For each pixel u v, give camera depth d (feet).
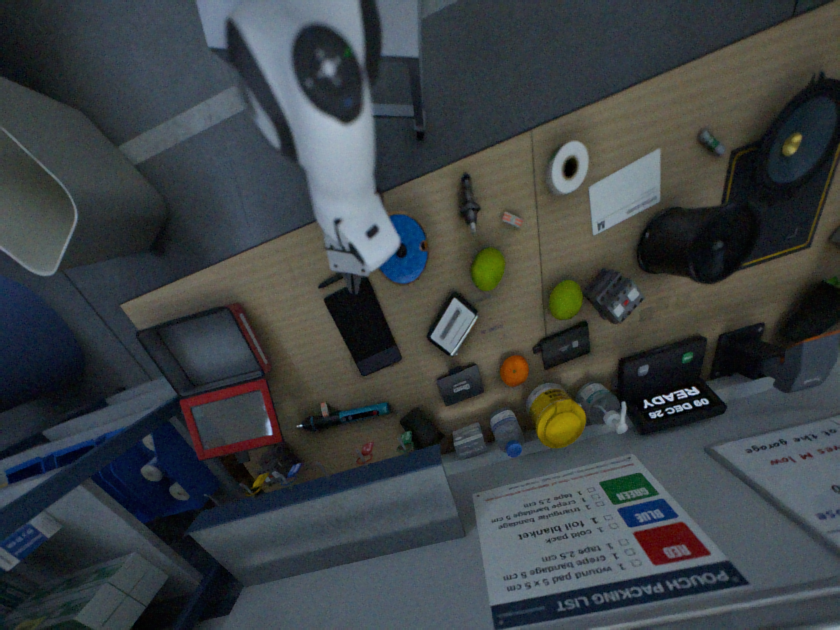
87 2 3.205
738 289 2.462
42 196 3.646
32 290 4.639
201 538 2.476
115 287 4.640
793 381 2.193
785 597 1.589
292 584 2.712
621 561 1.981
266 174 3.973
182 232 4.288
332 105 1.109
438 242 2.249
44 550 2.650
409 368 2.762
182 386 2.681
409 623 2.111
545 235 2.239
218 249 4.405
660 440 2.697
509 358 2.647
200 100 3.603
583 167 1.926
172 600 3.257
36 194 3.601
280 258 2.283
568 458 2.872
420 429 2.857
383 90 3.590
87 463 2.242
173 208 4.142
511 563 2.206
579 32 3.382
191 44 3.372
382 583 2.431
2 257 4.404
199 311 2.469
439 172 2.037
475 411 3.013
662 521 2.104
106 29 3.304
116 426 3.157
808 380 2.177
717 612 1.657
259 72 1.144
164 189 4.033
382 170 3.975
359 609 2.314
